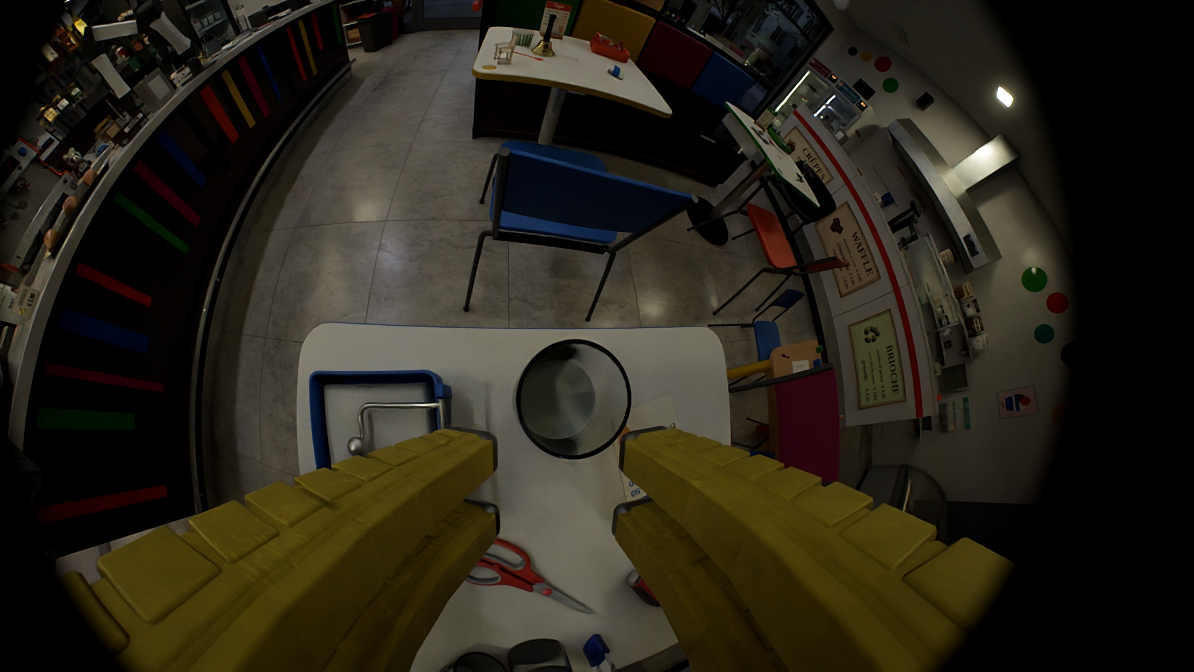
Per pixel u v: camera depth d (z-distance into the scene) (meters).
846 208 1.090
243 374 0.722
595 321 1.143
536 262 1.186
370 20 1.391
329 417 0.203
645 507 0.072
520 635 0.158
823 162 1.215
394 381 0.251
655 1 0.760
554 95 0.796
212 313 0.669
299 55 0.792
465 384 0.271
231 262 0.808
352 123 1.327
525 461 0.254
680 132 1.294
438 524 0.062
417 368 0.266
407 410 0.225
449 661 0.118
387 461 0.050
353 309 0.964
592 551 0.223
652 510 0.068
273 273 0.915
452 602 0.169
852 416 0.966
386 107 1.424
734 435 1.075
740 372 0.888
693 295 1.304
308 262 0.978
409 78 1.607
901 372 0.578
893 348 0.681
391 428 0.215
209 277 0.640
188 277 0.495
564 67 0.577
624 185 0.372
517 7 0.859
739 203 1.787
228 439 0.581
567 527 0.232
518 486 0.243
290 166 1.130
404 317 1.000
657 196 0.392
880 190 1.270
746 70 0.996
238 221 0.816
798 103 2.157
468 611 0.166
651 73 1.243
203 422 0.503
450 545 0.054
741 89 1.140
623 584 0.205
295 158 1.157
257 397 0.716
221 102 0.413
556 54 0.617
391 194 1.177
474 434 0.083
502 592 0.186
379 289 1.015
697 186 1.684
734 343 1.264
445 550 0.051
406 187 1.205
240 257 0.881
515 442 0.259
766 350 0.934
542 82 0.532
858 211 0.969
